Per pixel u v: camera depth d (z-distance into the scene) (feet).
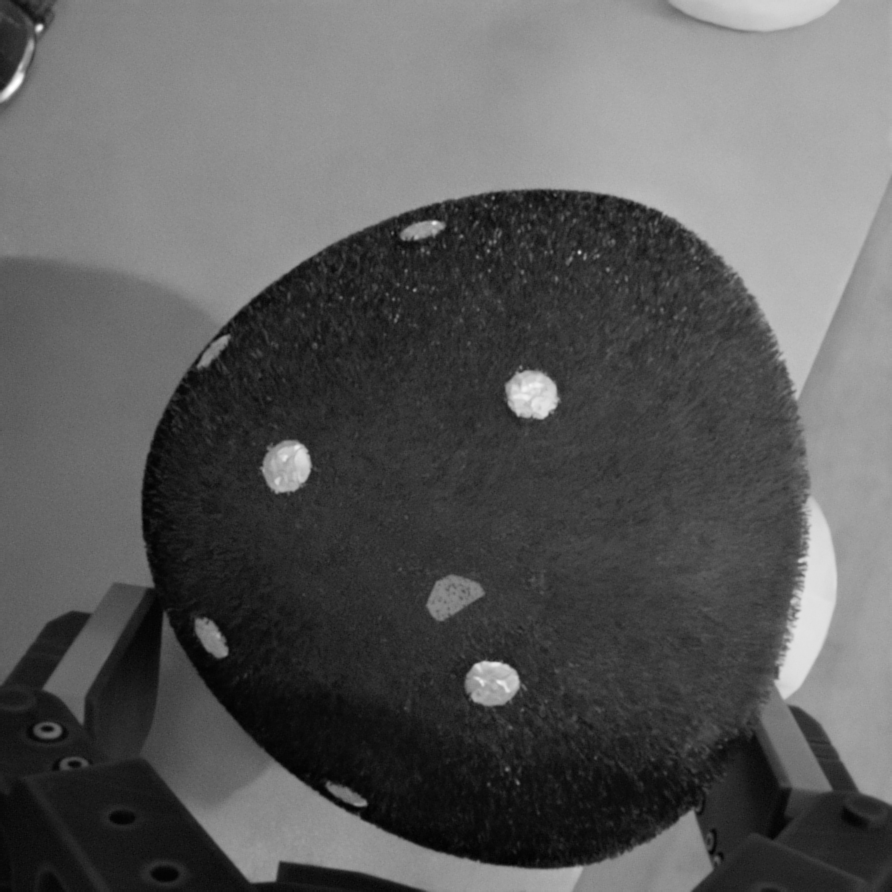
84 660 0.484
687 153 0.852
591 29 0.865
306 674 0.486
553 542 0.465
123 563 0.735
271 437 0.482
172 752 0.714
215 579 0.494
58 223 0.778
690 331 0.499
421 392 0.477
